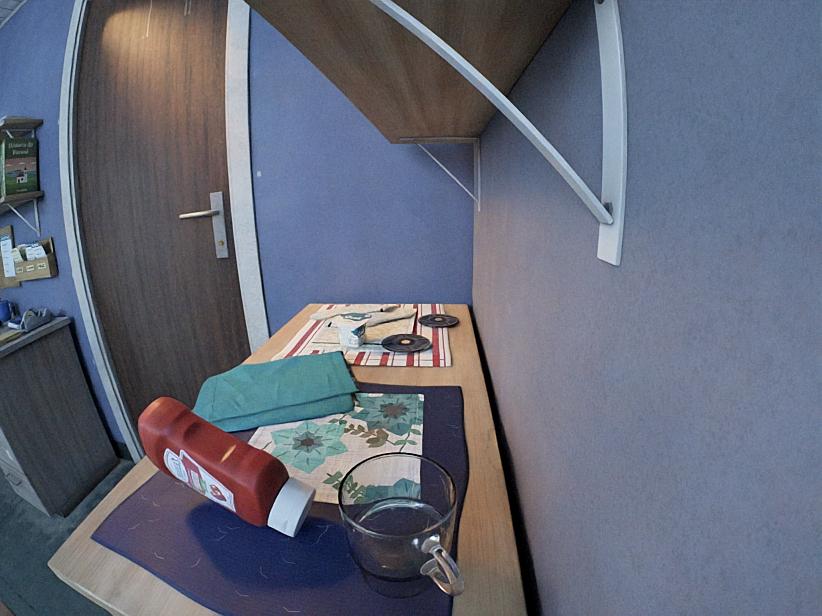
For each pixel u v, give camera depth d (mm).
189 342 1133
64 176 928
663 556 96
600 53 137
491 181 566
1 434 750
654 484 113
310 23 195
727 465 75
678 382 106
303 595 222
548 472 251
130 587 196
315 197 912
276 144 871
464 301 970
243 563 244
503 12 183
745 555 57
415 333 739
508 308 444
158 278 1064
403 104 437
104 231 1025
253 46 778
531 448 307
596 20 136
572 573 175
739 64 57
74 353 1141
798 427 50
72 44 744
